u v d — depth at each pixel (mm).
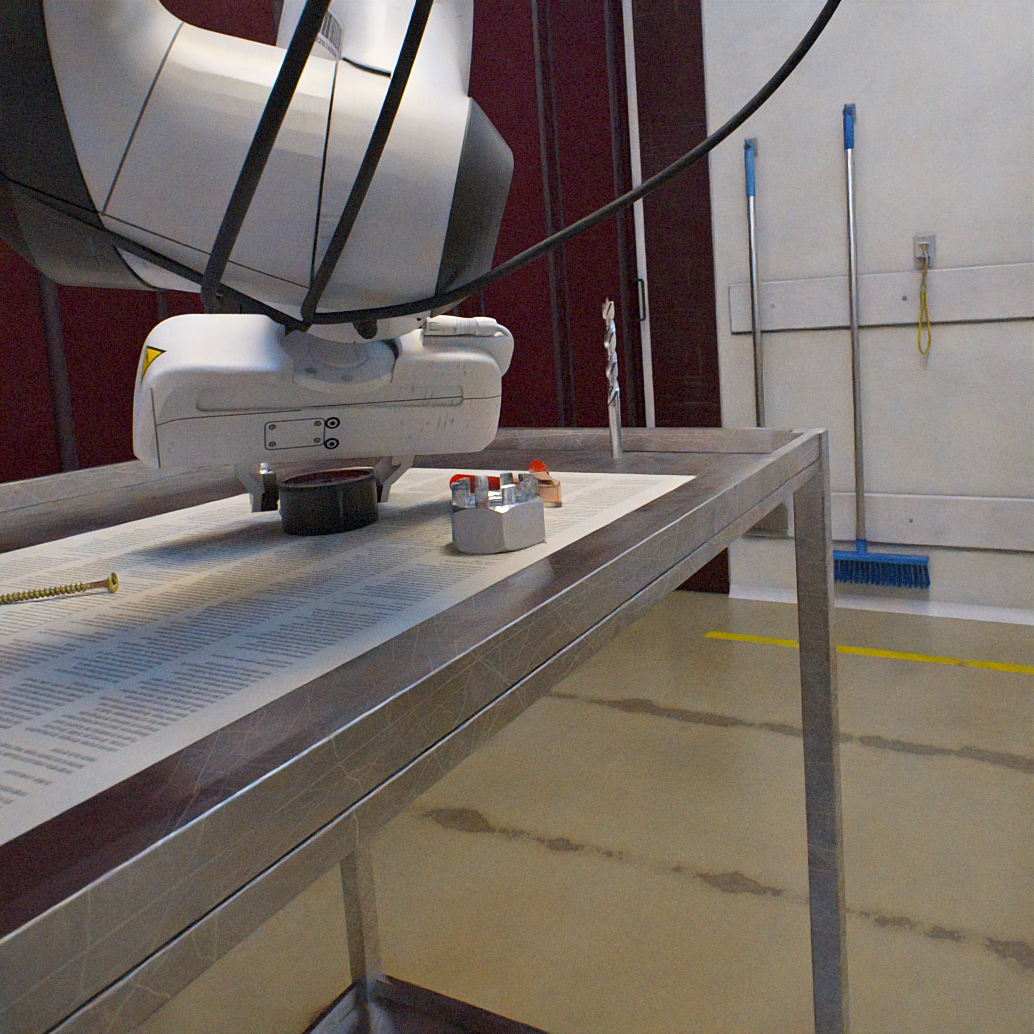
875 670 2259
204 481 698
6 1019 133
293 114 285
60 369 1127
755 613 2743
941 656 2325
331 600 359
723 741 1927
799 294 2714
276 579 396
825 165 2653
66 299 1151
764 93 325
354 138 291
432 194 301
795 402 2777
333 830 195
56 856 187
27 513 600
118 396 1246
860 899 1385
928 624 2564
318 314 317
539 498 436
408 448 513
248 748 232
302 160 285
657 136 2872
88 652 313
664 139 2863
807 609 663
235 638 319
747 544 2902
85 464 1171
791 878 1446
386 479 532
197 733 242
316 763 190
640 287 2966
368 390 462
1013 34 2394
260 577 401
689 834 1586
